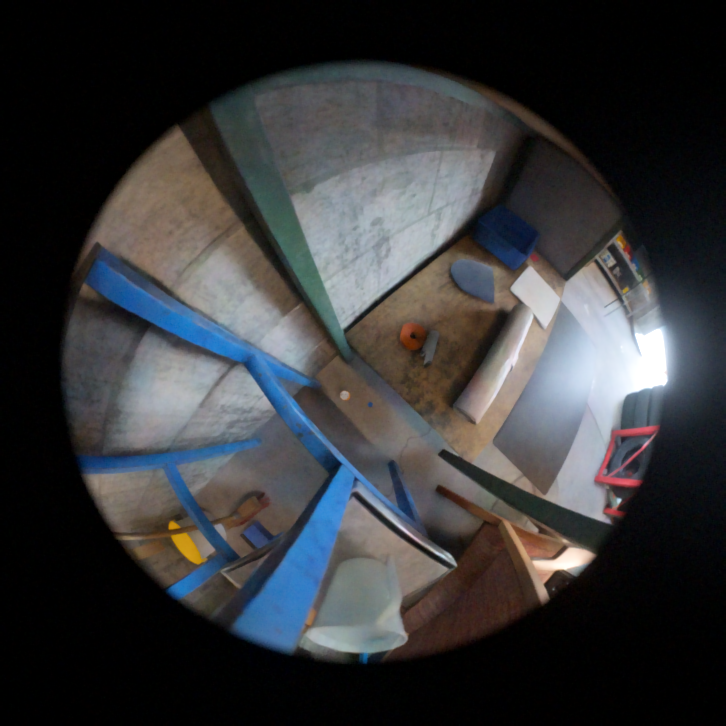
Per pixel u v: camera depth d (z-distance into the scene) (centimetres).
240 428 60.7
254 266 24.7
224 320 27.3
